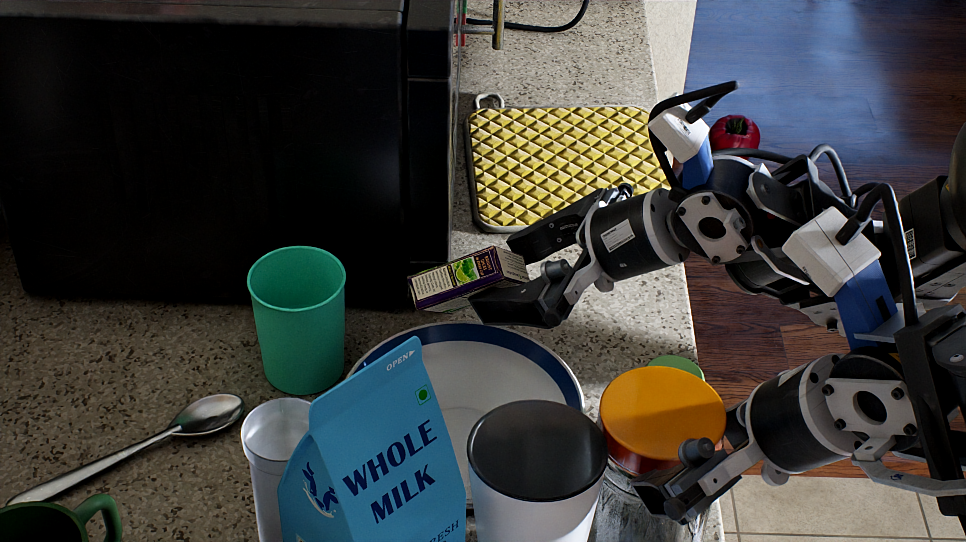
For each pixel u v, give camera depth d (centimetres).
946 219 92.4
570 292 93.5
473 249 120.6
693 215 91.0
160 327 111.9
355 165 103.3
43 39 96.2
